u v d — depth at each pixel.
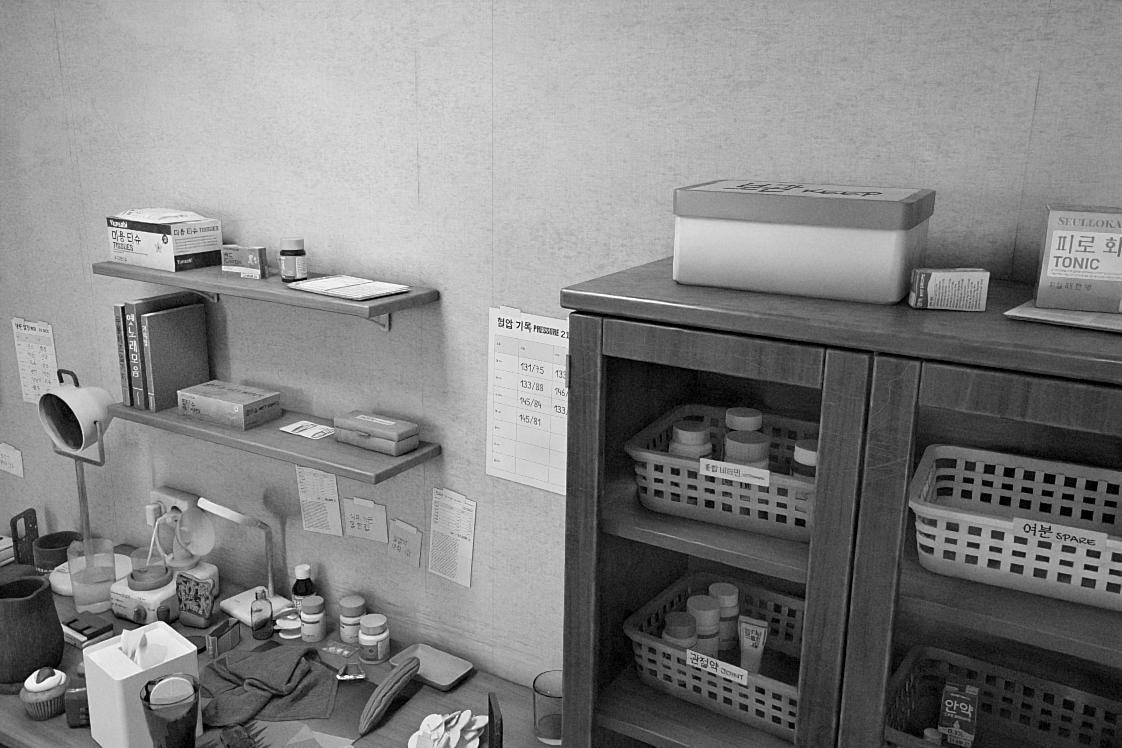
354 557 1.994
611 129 1.509
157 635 1.700
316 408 1.960
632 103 1.483
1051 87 1.205
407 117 1.699
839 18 1.310
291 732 1.686
